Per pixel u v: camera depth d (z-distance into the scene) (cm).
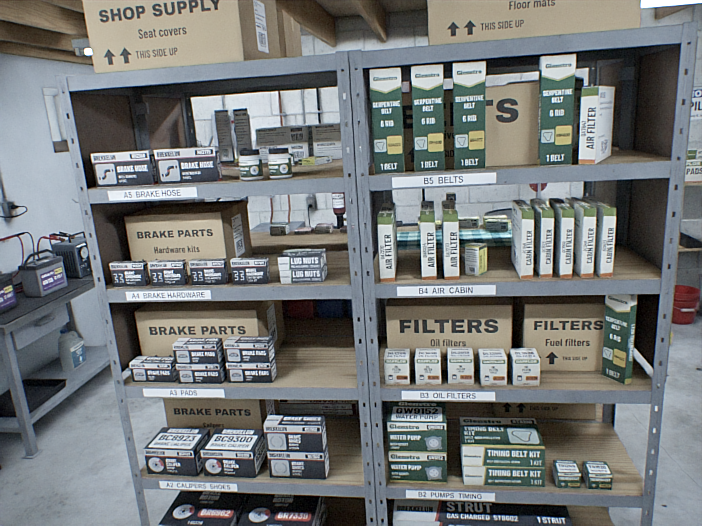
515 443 188.9
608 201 223.1
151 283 192.9
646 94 180.7
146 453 208.0
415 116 161.9
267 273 182.1
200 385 194.9
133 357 212.2
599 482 185.3
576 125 208.9
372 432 189.1
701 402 327.9
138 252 200.2
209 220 193.2
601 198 232.4
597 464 189.4
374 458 191.7
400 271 187.6
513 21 152.7
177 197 176.4
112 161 179.2
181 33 166.6
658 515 241.8
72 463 308.4
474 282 170.8
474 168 163.6
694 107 424.5
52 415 362.8
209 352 192.3
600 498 184.0
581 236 166.2
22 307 323.3
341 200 455.0
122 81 168.9
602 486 185.5
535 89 160.6
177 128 253.3
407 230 252.0
